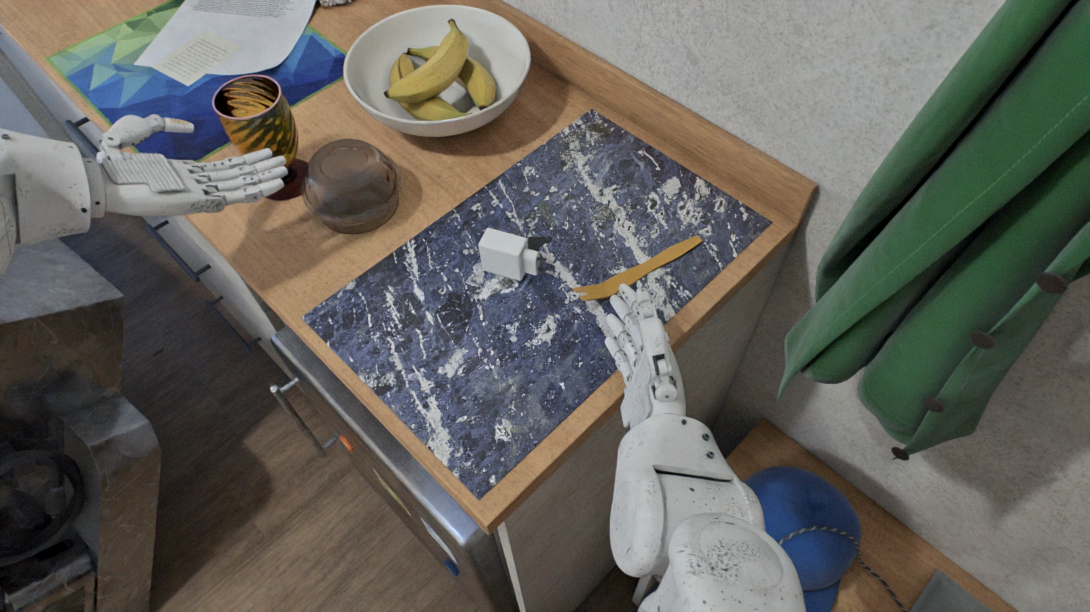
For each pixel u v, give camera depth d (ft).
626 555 1.618
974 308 1.775
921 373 2.005
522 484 2.177
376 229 2.773
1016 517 2.940
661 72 2.832
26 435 3.768
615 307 2.336
